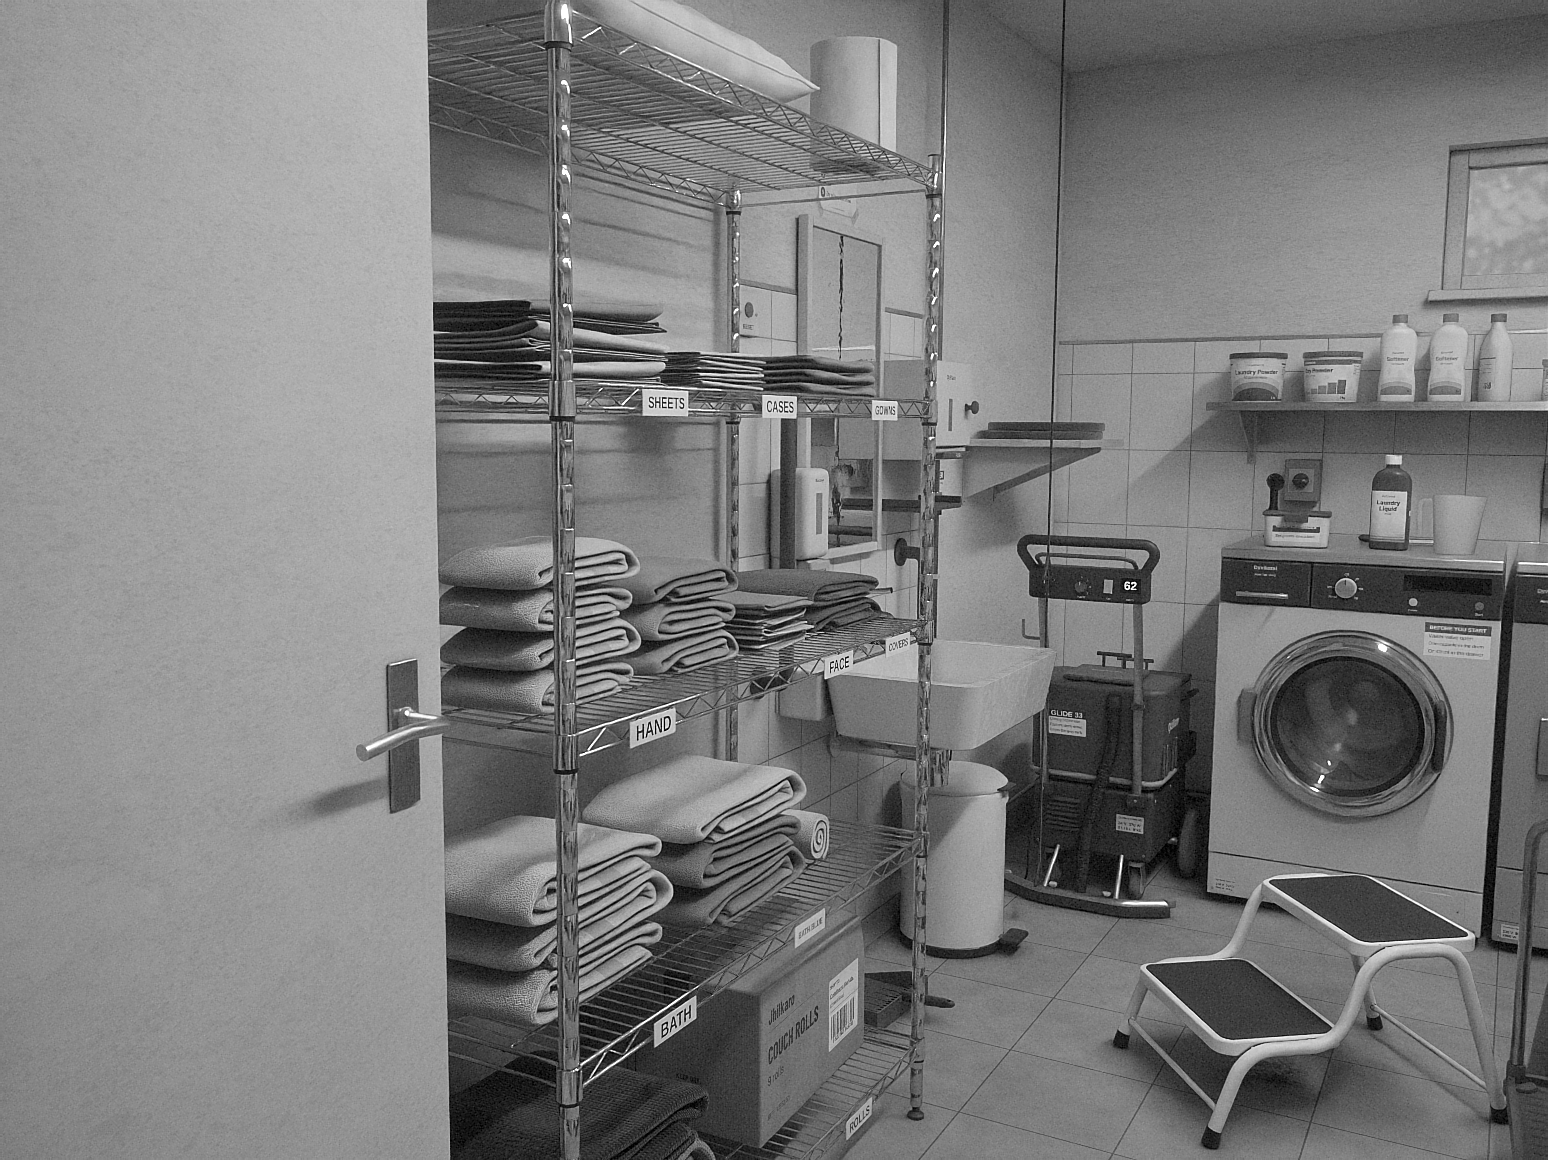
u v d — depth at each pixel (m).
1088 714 3.709
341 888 1.289
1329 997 3.123
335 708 1.269
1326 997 3.123
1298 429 4.171
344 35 1.234
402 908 1.371
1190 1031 2.942
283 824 1.216
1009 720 2.909
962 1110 2.594
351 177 1.251
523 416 2.125
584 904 1.786
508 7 1.553
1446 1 3.661
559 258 1.470
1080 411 4.501
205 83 1.096
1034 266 4.251
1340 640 3.469
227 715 1.151
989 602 4.069
